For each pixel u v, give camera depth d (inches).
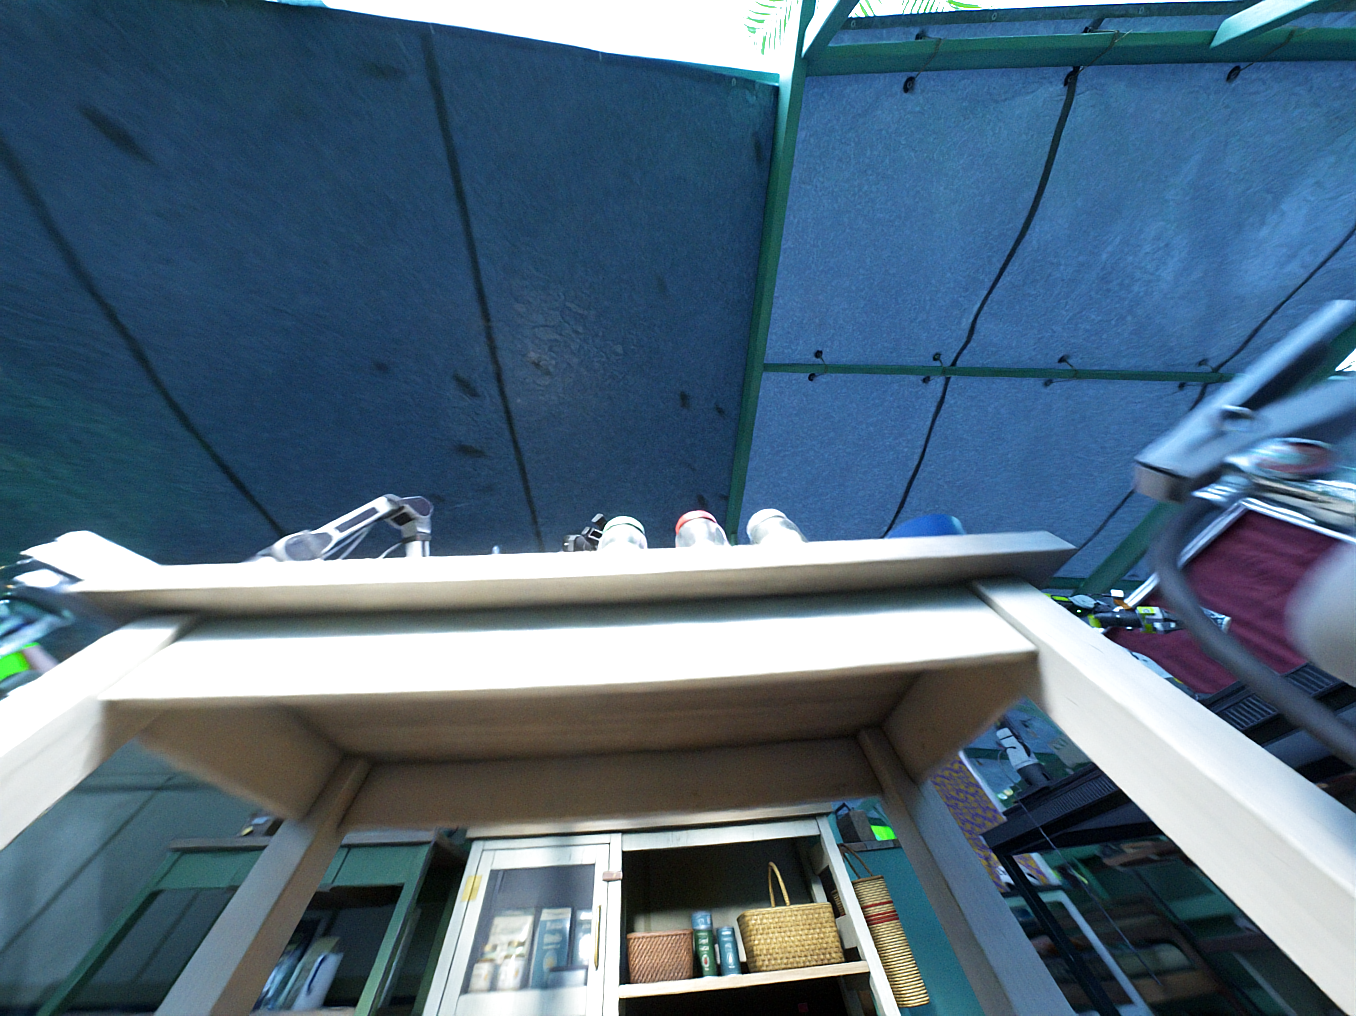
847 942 42.24
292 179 49.45
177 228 48.19
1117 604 43.34
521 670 11.75
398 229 55.78
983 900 15.52
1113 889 104.92
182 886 40.51
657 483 100.61
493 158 55.38
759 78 62.36
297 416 64.16
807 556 14.18
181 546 70.07
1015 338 79.33
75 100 40.04
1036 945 110.93
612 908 40.90
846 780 21.13
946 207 67.77
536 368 73.51
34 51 37.40
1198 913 85.47
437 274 60.22
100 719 10.72
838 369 84.13
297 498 72.27
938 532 17.07
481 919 40.25
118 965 44.67
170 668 11.67
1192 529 8.72
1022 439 90.87
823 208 70.72
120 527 65.61
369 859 43.32
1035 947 111.10
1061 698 11.40
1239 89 54.69
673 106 58.96
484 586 13.54
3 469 55.73
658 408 87.99
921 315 78.83
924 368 81.83
